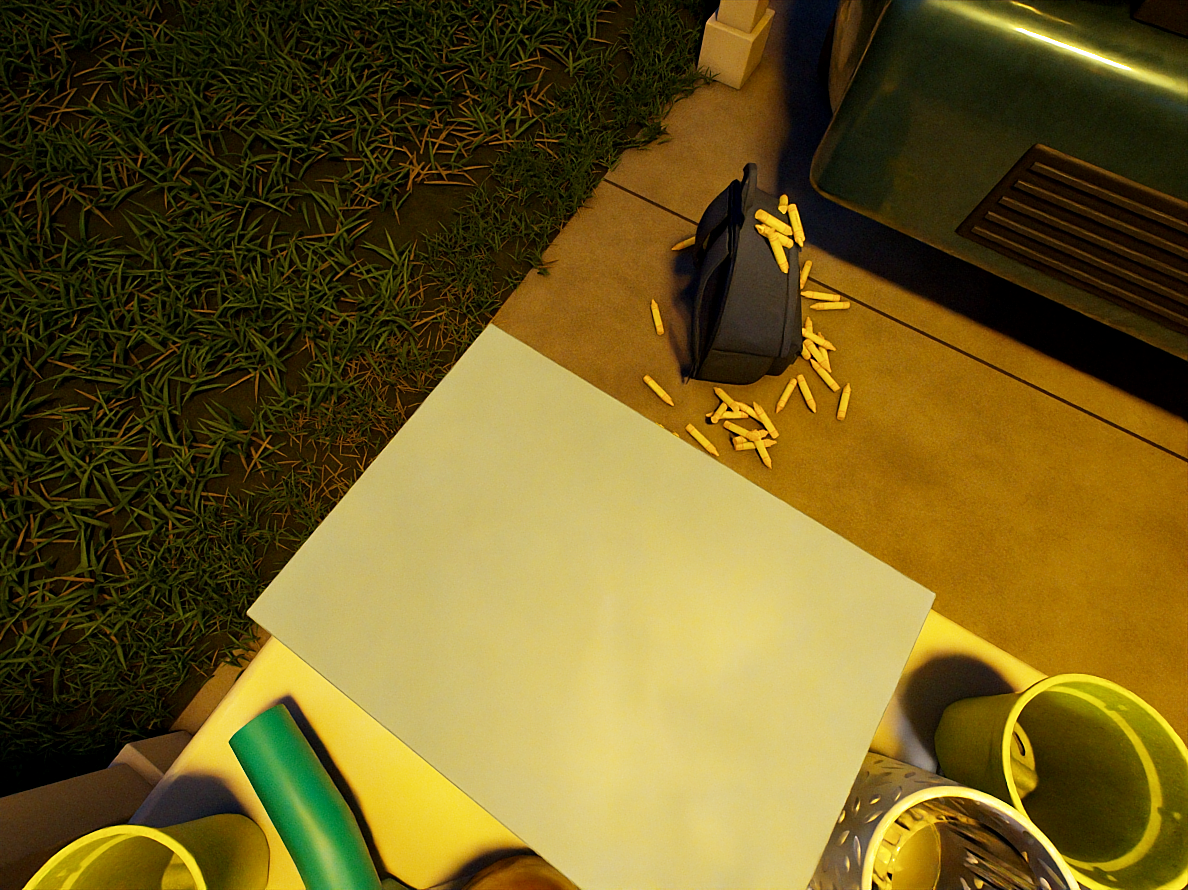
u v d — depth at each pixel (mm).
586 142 1465
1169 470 1175
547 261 1350
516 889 276
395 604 269
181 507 1138
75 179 1398
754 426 1211
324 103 1494
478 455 294
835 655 260
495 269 1353
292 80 1540
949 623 371
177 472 1152
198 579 1102
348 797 336
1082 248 914
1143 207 818
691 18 1659
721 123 1515
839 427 1210
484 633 264
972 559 1112
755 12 1388
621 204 1420
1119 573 1102
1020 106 807
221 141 1461
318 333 1263
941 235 1036
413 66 1533
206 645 1041
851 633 264
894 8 809
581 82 1536
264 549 1122
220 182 1408
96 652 1056
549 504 285
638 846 235
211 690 1033
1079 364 1261
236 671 1044
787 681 256
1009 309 1311
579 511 284
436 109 1505
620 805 240
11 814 672
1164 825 266
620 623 265
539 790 242
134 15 1653
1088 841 282
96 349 1267
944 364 1262
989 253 1014
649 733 249
